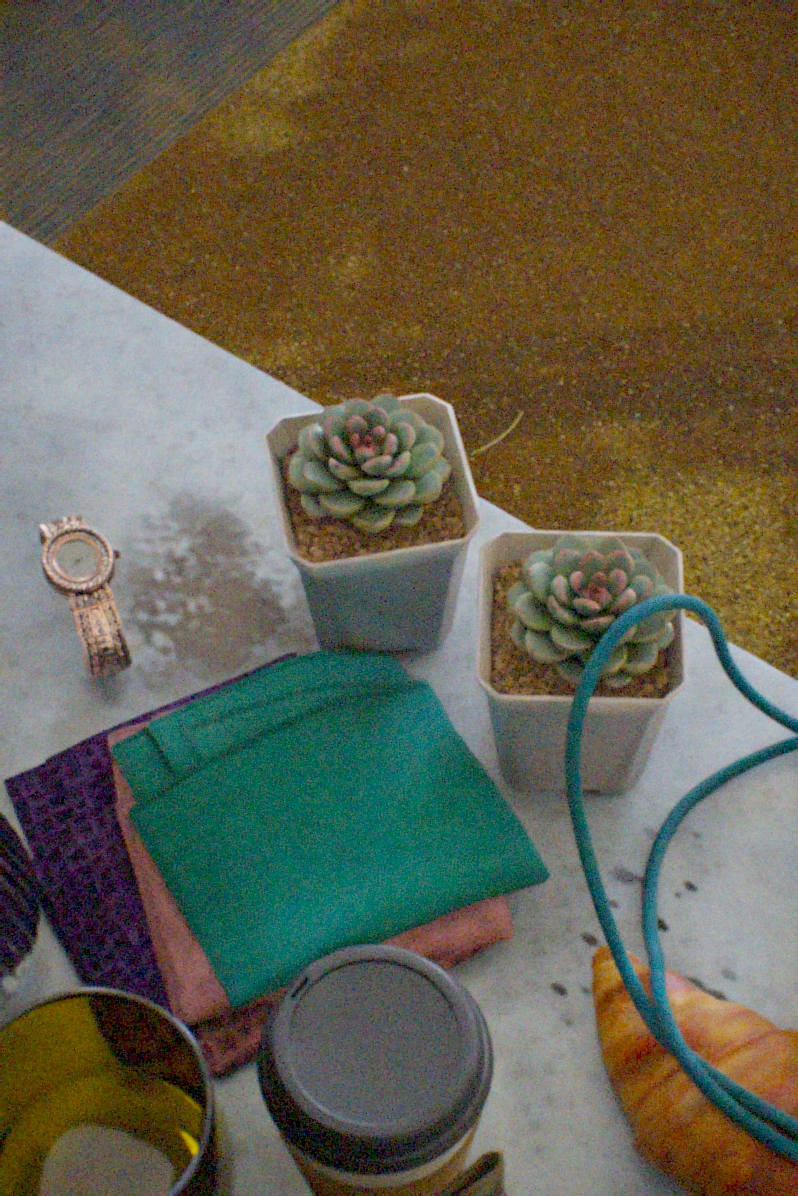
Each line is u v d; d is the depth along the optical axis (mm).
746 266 1976
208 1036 650
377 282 1972
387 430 695
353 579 695
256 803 675
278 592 768
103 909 673
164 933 656
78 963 672
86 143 2100
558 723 666
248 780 680
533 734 674
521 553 691
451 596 723
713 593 1744
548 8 2214
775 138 2084
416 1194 567
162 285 1975
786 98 2120
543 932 682
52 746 729
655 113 2109
